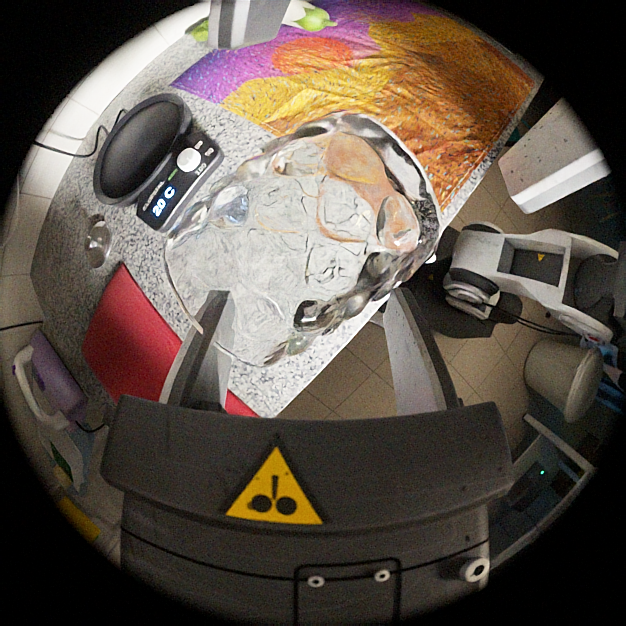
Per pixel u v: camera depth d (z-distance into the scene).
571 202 0.949
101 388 0.272
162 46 0.180
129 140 0.207
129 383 0.259
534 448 0.956
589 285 0.215
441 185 0.216
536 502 0.970
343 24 0.181
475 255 0.463
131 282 0.242
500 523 1.133
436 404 0.056
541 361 0.957
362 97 0.206
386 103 0.205
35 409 0.192
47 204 0.233
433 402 0.058
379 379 1.175
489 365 1.139
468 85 0.188
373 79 0.200
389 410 1.195
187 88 0.208
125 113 0.209
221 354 0.085
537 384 0.961
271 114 0.214
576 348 0.743
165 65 0.200
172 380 0.060
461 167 0.211
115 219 0.238
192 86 0.208
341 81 0.203
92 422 0.959
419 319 0.083
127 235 0.240
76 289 0.254
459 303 0.787
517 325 1.102
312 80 0.204
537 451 0.959
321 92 0.207
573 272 1.023
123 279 0.242
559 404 0.734
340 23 0.180
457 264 0.506
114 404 0.274
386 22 0.173
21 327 0.280
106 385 0.264
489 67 0.172
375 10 0.166
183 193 0.214
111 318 0.248
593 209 0.916
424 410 0.063
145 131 0.205
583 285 0.232
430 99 0.199
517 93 0.176
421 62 0.188
